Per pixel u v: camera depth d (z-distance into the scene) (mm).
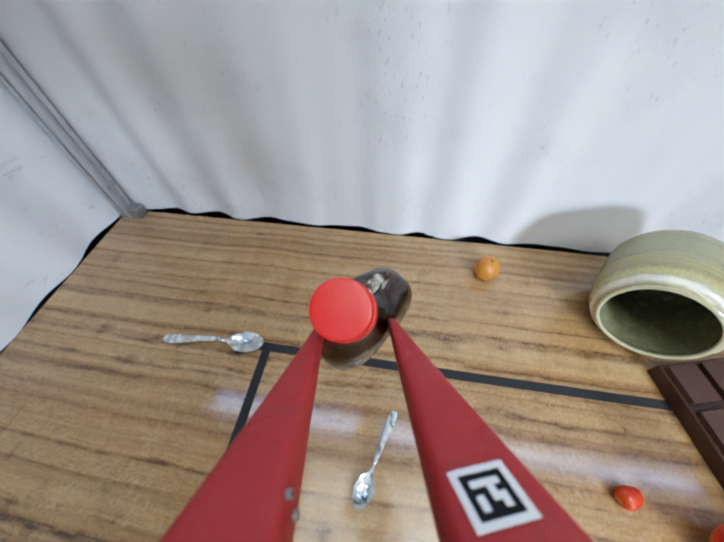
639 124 435
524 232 639
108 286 618
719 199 518
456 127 478
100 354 530
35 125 554
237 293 602
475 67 406
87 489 411
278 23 404
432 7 365
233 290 607
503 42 379
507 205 591
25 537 380
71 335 553
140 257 664
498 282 606
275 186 642
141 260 659
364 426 454
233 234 701
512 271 622
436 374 111
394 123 485
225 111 526
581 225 603
